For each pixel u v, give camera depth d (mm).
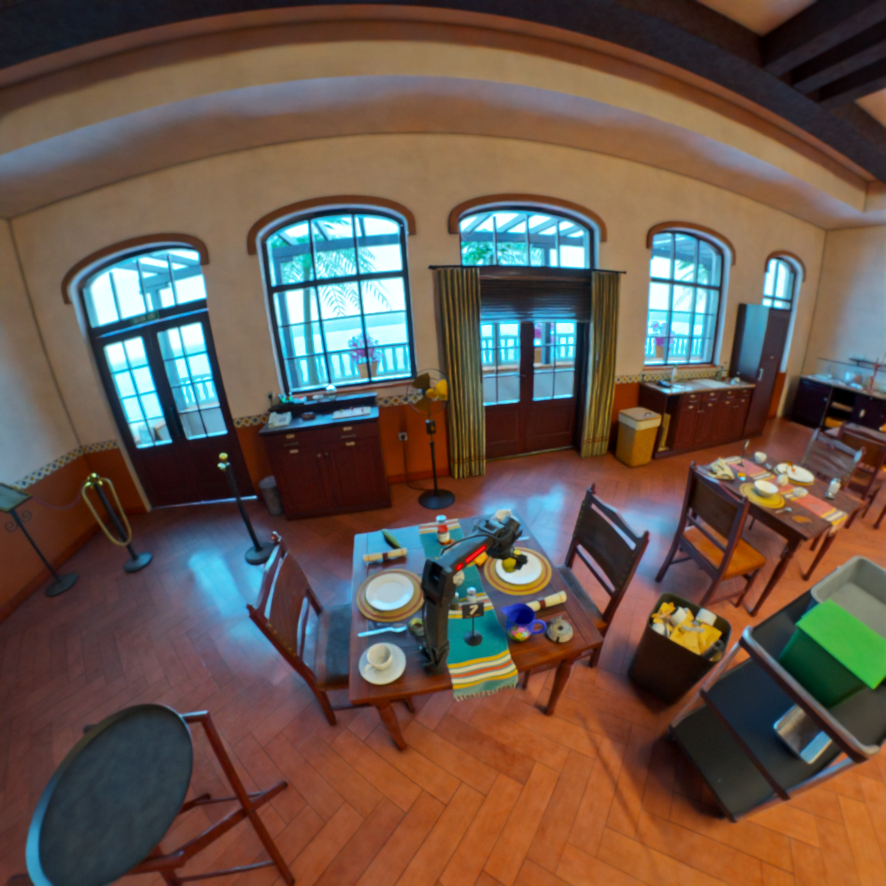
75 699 1185
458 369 3221
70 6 657
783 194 2679
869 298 3076
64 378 2432
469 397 3334
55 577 1962
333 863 769
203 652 1652
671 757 1008
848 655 484
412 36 1436
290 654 1048
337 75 1479
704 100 1825
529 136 2434
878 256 2808
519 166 2613
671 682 1191
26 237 1832
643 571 2130
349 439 2887
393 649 1027
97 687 1286
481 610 1001
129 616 1826
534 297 3203
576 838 810
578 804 925
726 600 1728
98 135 1328
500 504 3152
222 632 1815
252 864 730
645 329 3531
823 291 3749
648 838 755
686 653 1099
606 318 3273
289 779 1055
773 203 3009
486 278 3037
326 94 1645
